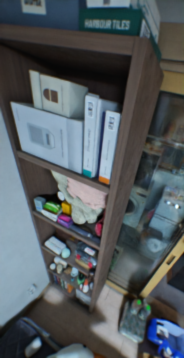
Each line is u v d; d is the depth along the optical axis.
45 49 0.398
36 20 0.366
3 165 0.623
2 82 0.480
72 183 0.693
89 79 0.601
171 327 1.319
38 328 1.061
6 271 0.871
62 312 1.344
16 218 0.793
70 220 0.771
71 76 0.626
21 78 0.527
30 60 0.532
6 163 0.631
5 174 0.645
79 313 1.362
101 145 0.457
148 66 0.323
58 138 0.500
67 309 1.370
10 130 0.559
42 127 0.506
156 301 1.574
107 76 0.568
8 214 0.736
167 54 0.470
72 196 0.778
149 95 0.420
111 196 0.505
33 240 0.998
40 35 0.344
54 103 0.455
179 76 0.501
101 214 0.864
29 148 0.591
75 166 0.532
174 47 0.456
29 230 0.924
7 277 0.898
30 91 0.573
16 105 0.507
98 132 0.437
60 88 0.422
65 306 1.386
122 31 0.292
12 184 0.695
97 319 1.351
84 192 0.674
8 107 0.523
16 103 0.504
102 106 0.403
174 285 1.718
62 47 0.343
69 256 1.015
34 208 0.835
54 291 1.471
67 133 0.474
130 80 0.311
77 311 1.372
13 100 0.530
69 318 1.318
